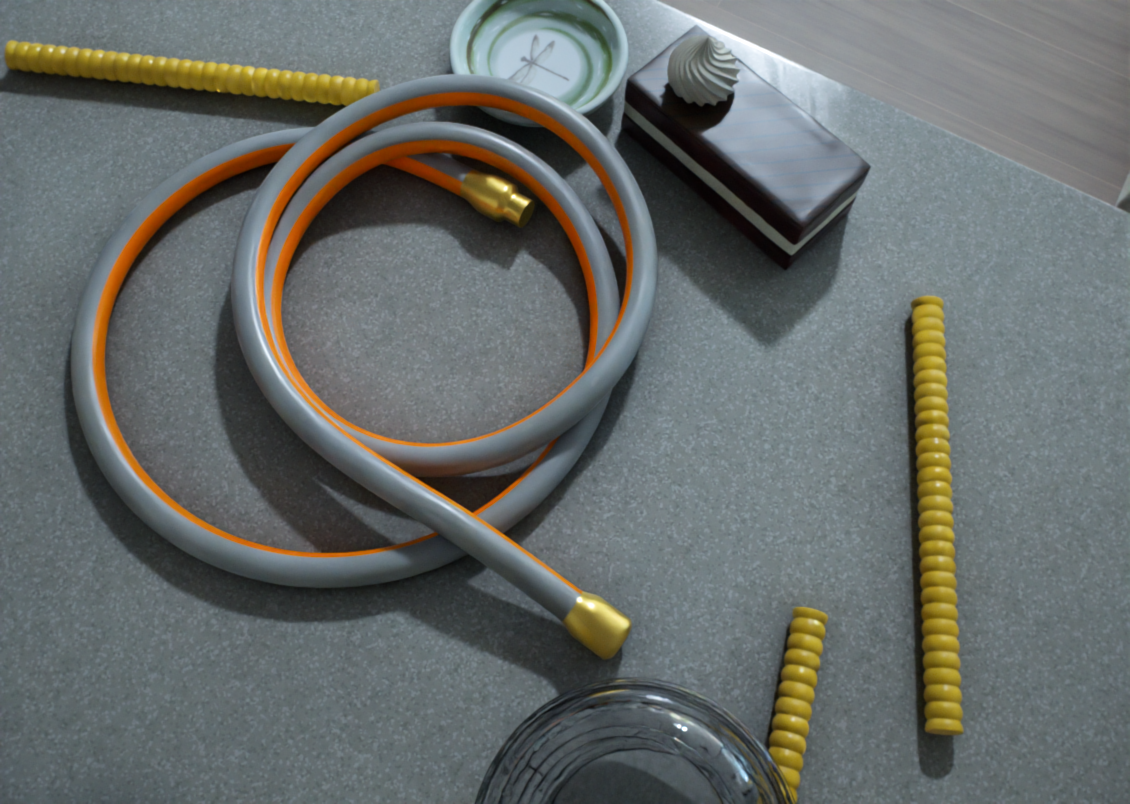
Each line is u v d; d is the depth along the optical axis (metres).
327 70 0.613
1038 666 0.488
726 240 0.572
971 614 0.497
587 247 0.549
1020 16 1.783
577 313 0.555
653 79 0.561
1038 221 0.578
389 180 0.585
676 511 0.514
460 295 0.558
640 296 0.525
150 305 0.554
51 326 0.549
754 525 0.512
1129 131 1.696
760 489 0.519
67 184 0.582
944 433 0.515
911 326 0.553
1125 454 0.527
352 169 0.561
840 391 0.539
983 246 0.572
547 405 0.505
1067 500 0.518
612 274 0.547
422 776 0.467
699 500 0.516
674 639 0.491
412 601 0.497
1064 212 0.581
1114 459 0.526
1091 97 1.721
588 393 0.505
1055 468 0.524
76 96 0.604
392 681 0.483
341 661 0.486
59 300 0.555
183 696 0.479
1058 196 0.585
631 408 0.535
